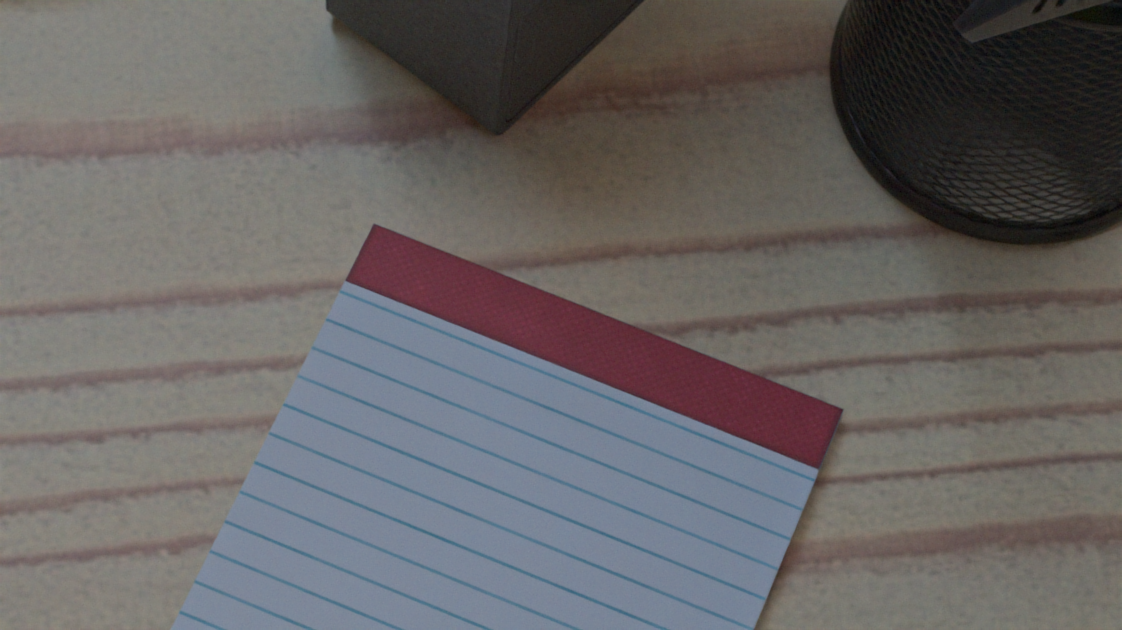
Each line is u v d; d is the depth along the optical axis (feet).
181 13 2.073
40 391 1.955
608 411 1.949
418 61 2.023
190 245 2.002
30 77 2.047
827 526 1.946
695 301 2.005
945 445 1.973
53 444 1.941
